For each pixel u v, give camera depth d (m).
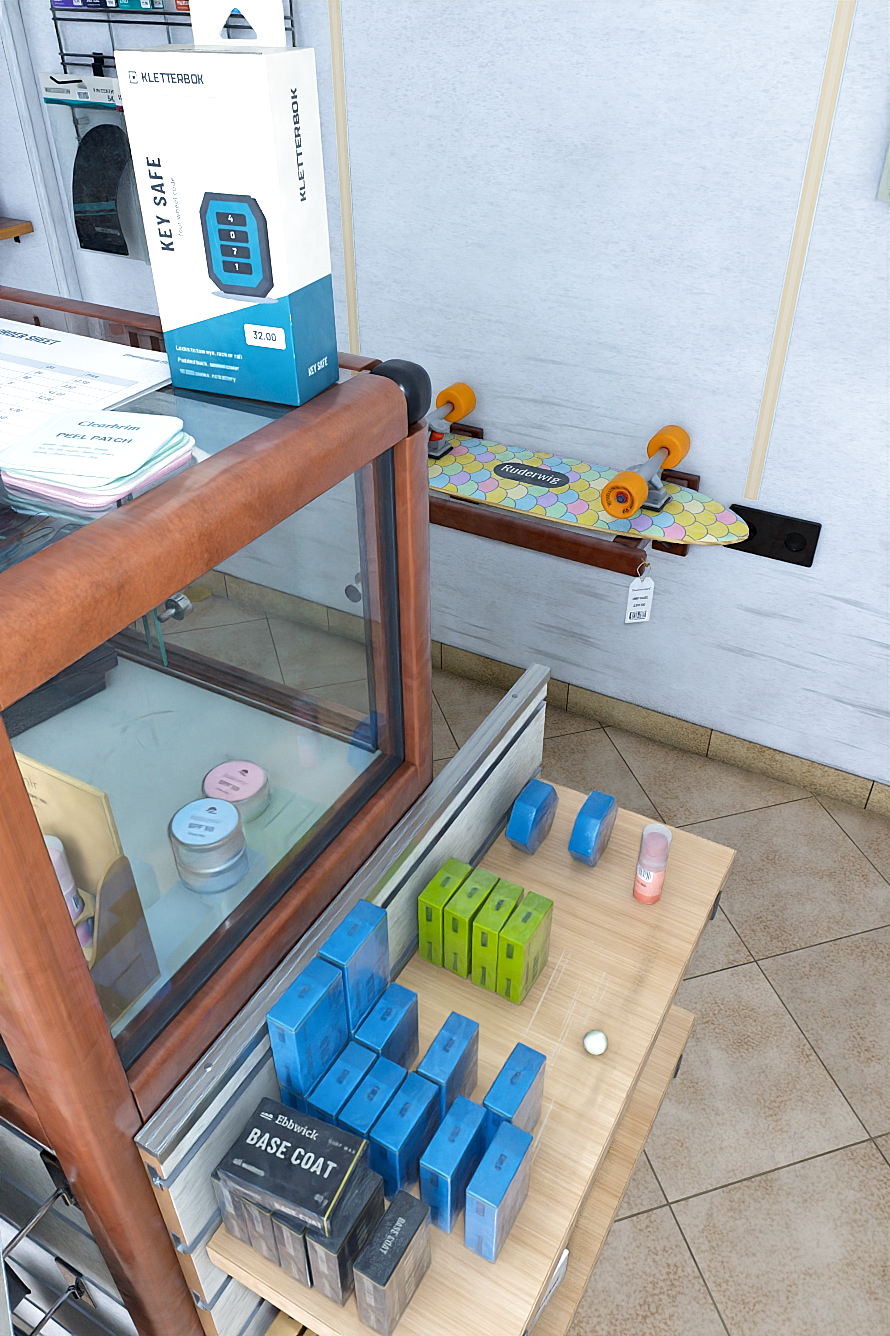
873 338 1.561
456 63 1.654
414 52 1.679
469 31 1.618
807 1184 1.412
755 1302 1.290
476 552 2.176
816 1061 1.567
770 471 1.755
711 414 1.754
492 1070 0.815
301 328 0.594
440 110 1.708
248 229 0.560
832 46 1.390
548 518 1.684
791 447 1.714
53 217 2.227
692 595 1.965
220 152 0.542
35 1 1.995
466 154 1.726
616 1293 1.299
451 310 1.898
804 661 1.919
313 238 0.584
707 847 1.016
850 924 1.785
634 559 1.604
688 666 2.058
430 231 1.834
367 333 2.019
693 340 1.701
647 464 1.674
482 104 1.668
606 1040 0.822
